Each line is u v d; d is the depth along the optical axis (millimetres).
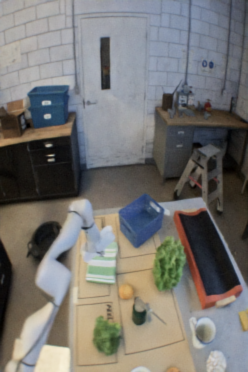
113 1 2319
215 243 1106
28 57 2493
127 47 2694
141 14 2459
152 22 2540
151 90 3073
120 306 916
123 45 2672
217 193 2591
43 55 2535
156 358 733
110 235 1002
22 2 2044
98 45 2618
